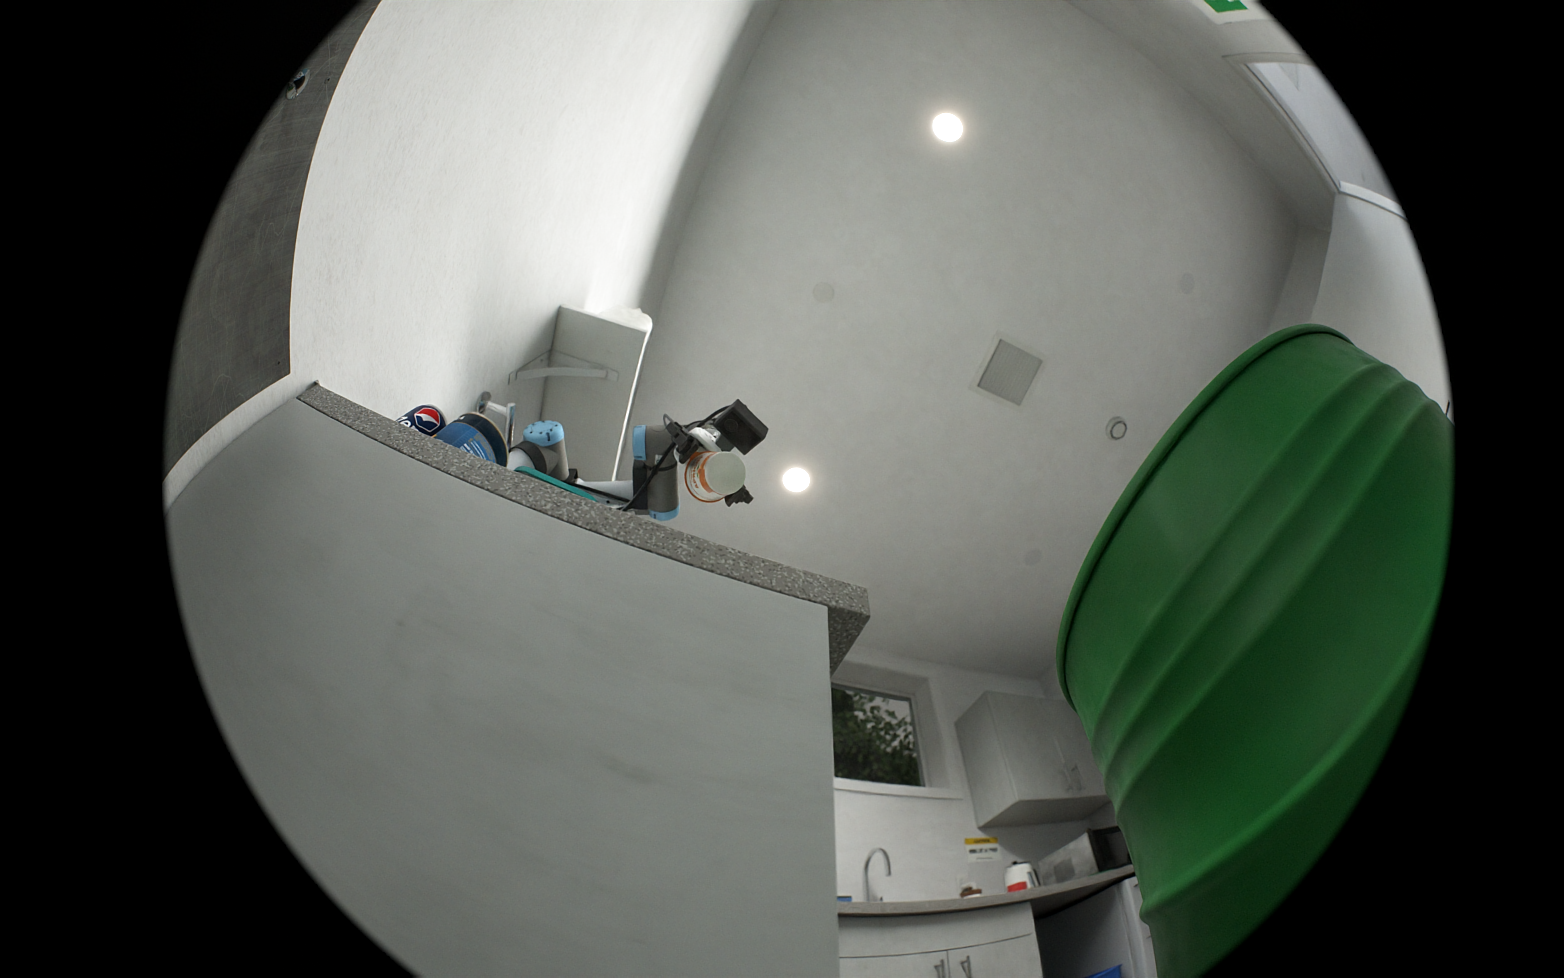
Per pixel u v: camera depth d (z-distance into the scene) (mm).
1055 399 2163
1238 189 1584
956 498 2406
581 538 356
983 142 1650
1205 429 314
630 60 718
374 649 195
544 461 775
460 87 358
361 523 257
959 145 1662
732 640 331
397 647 206
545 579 307
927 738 2545
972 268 1901
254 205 146
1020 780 1906
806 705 304
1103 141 1592
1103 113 1527
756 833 213
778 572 415
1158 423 2209
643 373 2111
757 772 248
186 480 137
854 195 1775
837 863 1622
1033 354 2061
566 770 203
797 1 1369
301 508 229
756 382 2137
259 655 130
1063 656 449
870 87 1560
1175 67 1247
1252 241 1704
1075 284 1910
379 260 385
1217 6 540
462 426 451
